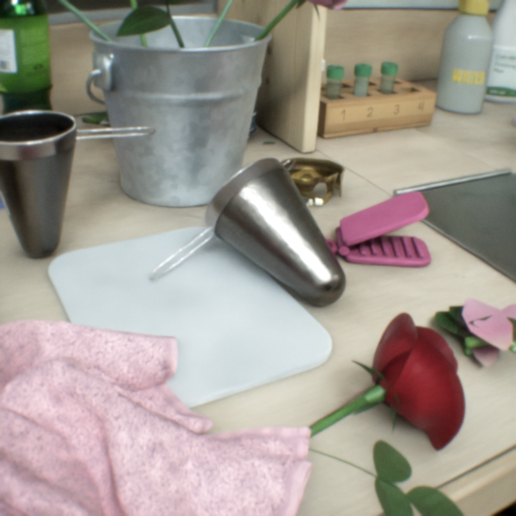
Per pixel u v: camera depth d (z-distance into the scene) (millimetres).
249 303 451
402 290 484
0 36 644
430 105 831
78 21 779
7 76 664
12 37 641
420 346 324
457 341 430
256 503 280
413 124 832
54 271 474
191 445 299
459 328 430
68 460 274
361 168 696
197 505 281
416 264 511
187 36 641
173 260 497
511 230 575
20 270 481
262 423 355
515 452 339
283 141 759
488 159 748
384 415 364
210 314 437
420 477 323
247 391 378
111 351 344
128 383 349
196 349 403
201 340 411
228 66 522
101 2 782
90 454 283
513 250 540
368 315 453
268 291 466
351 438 347
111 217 566
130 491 262
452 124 861
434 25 1026
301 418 360
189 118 536
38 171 436
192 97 524
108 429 275
